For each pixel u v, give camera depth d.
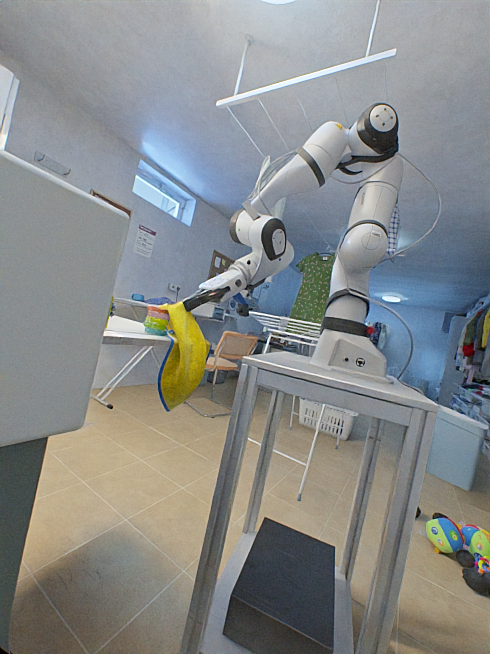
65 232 0.333
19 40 1.575
